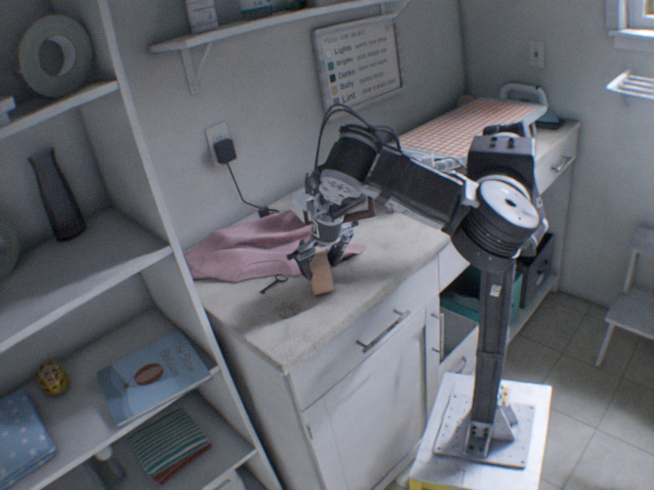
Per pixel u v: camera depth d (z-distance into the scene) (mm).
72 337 1092
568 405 1588
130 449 1135
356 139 604
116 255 848
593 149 1724
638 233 1633
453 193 598
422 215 611
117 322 1179
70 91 702
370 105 1653
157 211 816
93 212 1055
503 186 627
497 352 916
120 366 1021
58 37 668
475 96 2050
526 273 1871
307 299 1003
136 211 931
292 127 1438
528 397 1150
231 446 1196
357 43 1507
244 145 1335
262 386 1016
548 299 2135
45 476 762
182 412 1231
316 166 790
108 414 908
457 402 1181
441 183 599
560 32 1587
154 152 1146
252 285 1081
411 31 1694
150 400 917
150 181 780
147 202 840
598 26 1452
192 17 977
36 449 783
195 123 1204
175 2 1050
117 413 891
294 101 1413
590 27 1480
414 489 1050
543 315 2049
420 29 1727
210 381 1168
